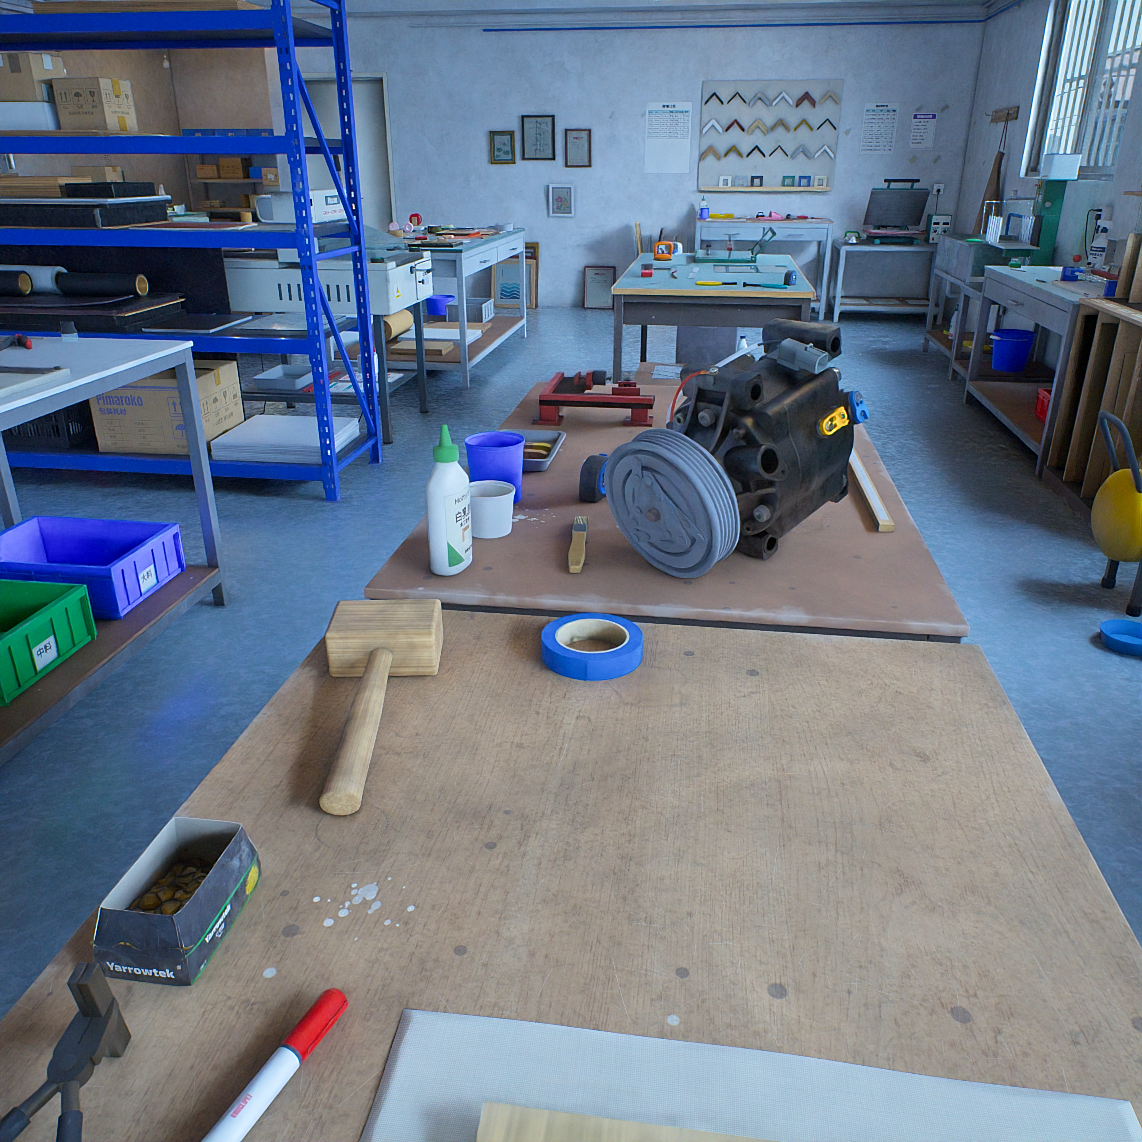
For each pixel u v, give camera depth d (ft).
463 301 19.213
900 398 19.190
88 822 6.884
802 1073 1.865
